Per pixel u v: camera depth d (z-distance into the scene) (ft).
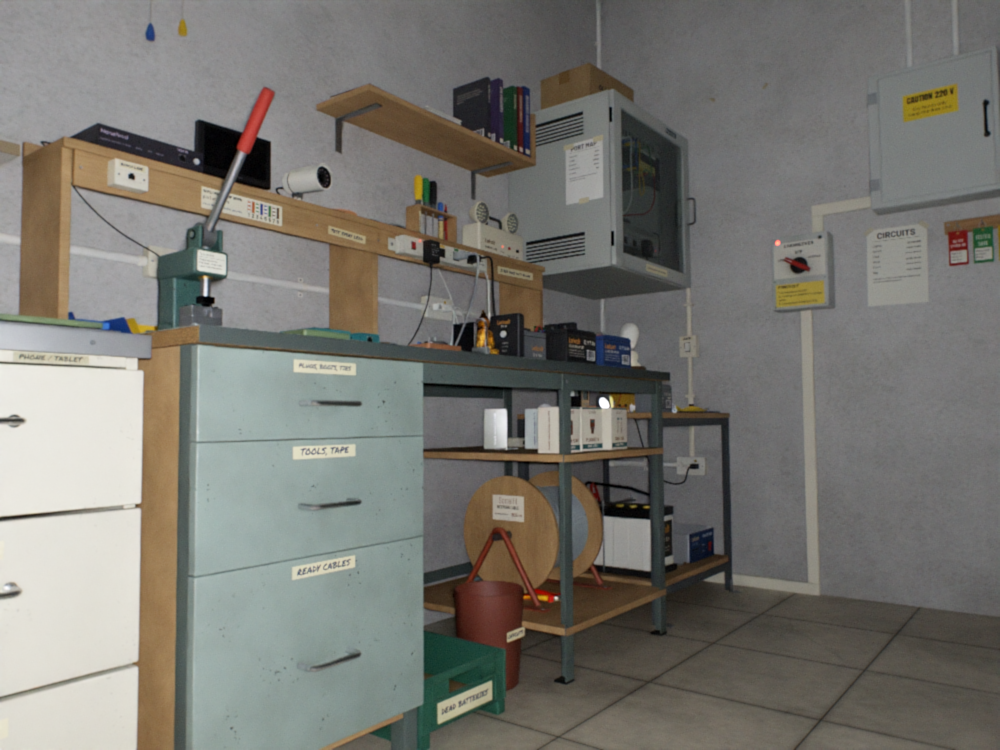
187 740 3.530
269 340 3.881
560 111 8.833
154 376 3.846
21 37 5.041
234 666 3.689
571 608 6.161
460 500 8.359
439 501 8.090
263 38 6.550
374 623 4.411
